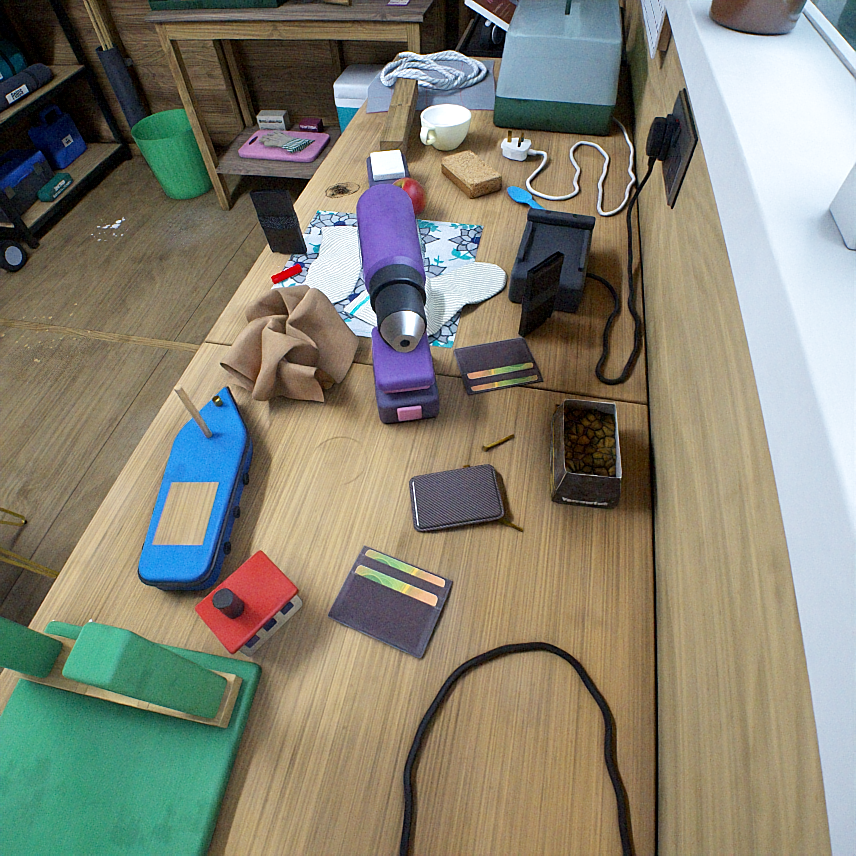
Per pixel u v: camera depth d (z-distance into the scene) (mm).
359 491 561
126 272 2270
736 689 309
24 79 2238
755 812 262
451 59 1273
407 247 453
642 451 579
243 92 2460
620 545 515
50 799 384
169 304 2126
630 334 687
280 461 587
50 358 1968
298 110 2603
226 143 2836
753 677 292
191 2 1822
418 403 585
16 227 2321
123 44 2484
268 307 683
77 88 2725
